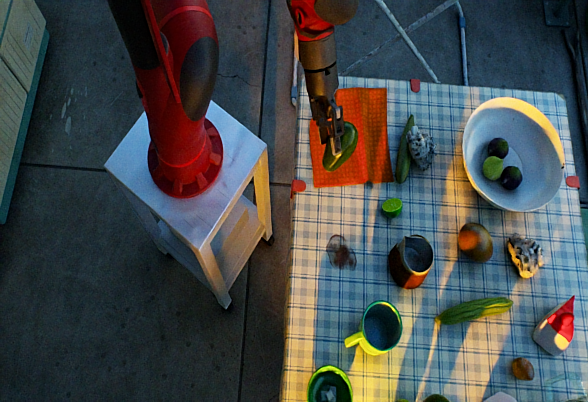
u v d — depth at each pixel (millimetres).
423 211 1236
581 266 1201
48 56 2225
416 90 1339
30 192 2027
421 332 1145
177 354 1845
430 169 1271
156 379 1817
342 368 1118
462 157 1283
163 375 1822
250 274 1945
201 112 1061
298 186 1247
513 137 1288
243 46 2263
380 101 1326
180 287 1922
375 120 1308
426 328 1148
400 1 2358
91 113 2143
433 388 1108
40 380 1808
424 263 1190
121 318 1881
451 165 1276
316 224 1220
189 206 1285
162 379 1818
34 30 2062
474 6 2359
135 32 861
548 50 2291
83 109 2148
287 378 1109
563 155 1207
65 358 1833
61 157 2077
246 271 1946
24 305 1888
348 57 2257
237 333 1873
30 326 1865
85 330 1865
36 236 1972
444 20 2330
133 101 2165
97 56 2231
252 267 1953
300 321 1147
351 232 1215
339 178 1255
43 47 2158
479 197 1250
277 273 1948
